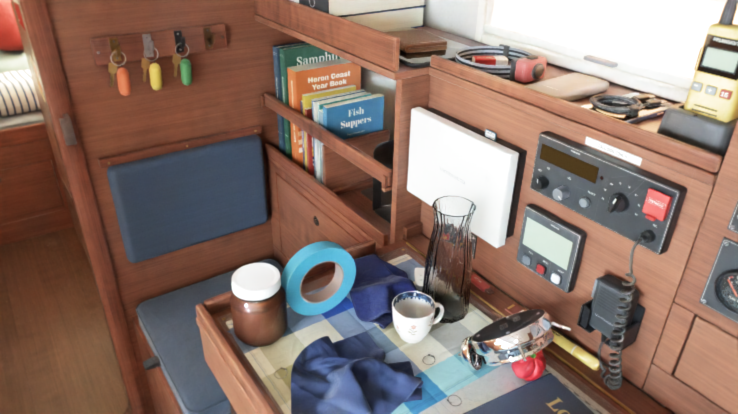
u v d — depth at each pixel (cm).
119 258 147.3
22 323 214.2
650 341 80.3
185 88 138.6
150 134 138.4
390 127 153.6
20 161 248.5
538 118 86.0
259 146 151.8
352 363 81.2
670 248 73.9
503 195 90.2
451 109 101.7
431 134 101.0
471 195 96.6
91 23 121.2
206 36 134.7
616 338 78.3
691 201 69.9
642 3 88.9
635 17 90.5
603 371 85.1
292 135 148.5
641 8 89.3
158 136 139.7
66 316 218.0
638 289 79.6
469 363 83.5
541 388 81.0
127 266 149.5
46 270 243.1
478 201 95.5
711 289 70.5
